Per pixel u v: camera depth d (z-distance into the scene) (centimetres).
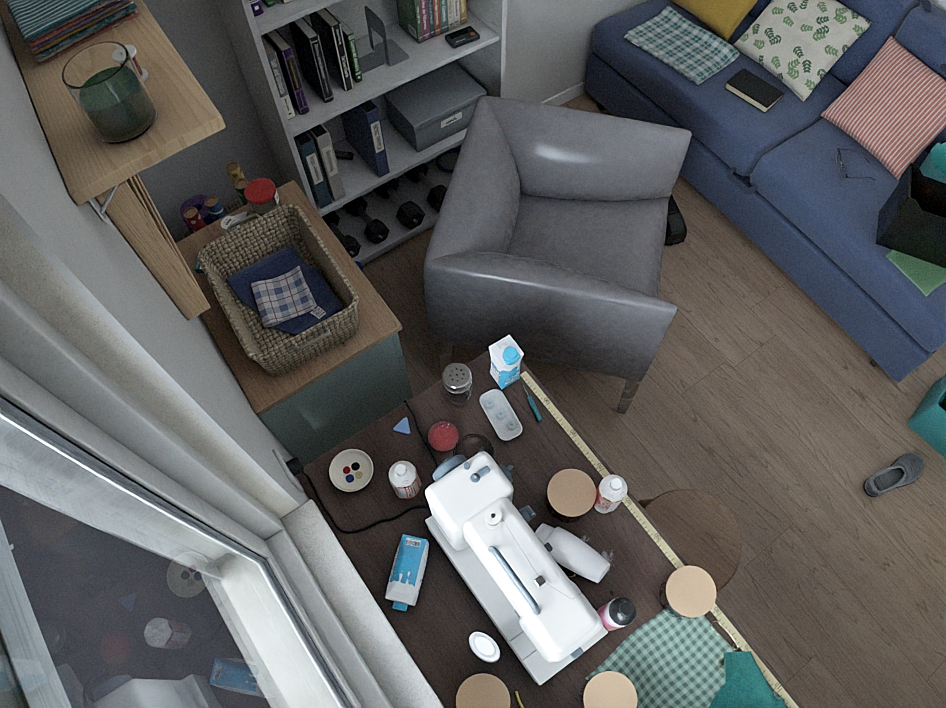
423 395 155.8
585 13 264.5
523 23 248.6
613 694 118.7
